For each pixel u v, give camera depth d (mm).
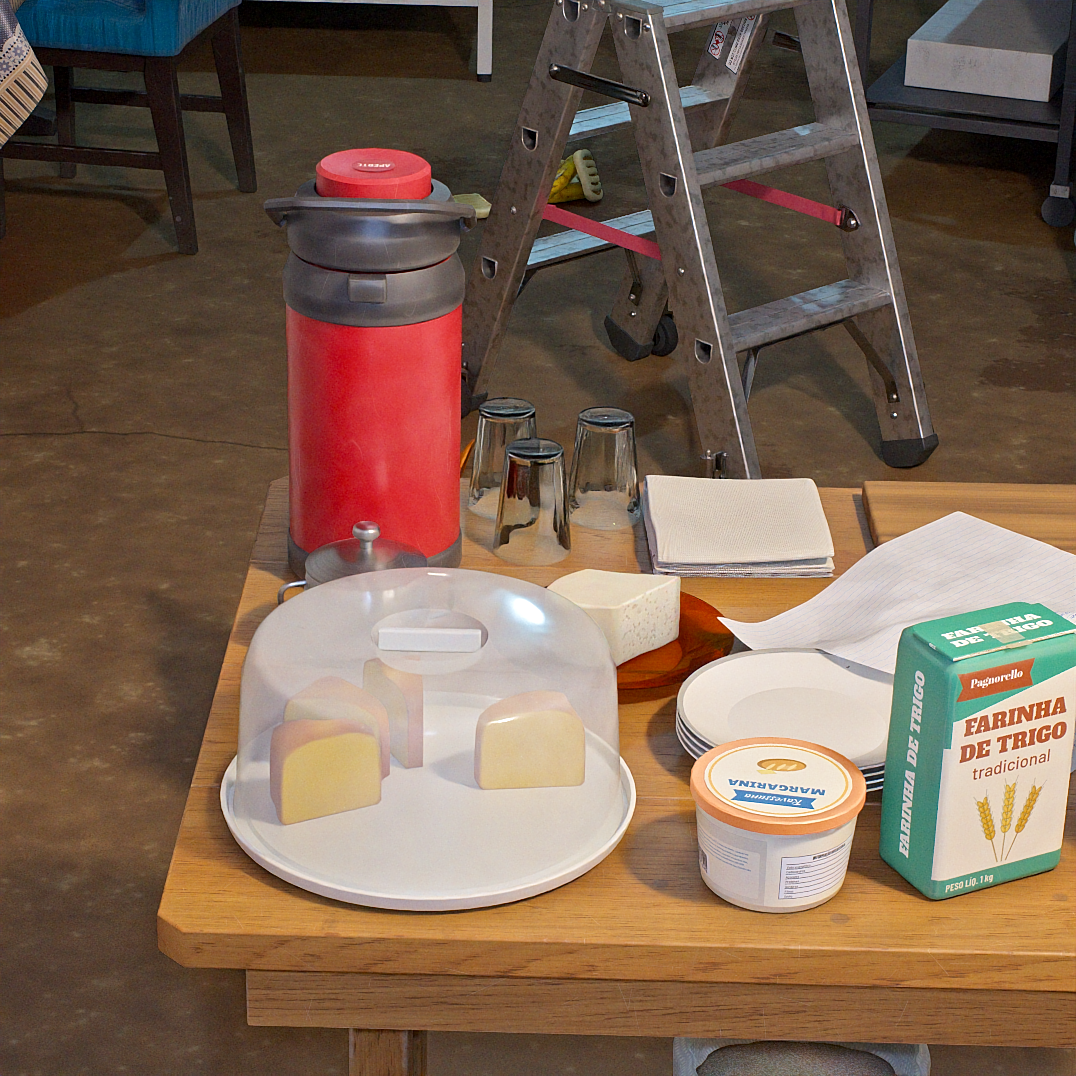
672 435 4610
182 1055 2982
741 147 4293
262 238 5505
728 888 1817
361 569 2084
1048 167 6060
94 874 3314
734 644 2172
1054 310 5213
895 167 6036
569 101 4280
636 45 4130
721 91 4575
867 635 2144
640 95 4142
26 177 5841
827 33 4365
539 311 5149
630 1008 1890
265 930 1784
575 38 4227
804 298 4378
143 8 5271
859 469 4494
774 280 5336
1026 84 5723
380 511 2196
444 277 2148
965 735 1782
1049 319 5166
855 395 4793
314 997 1891
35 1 5266
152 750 3594
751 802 1797
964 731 1780
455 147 6106
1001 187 5918
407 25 7089
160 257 5386
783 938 1788
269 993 1891
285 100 6424
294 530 2248
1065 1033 1892
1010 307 5223
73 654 3838
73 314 5083
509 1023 1897
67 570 4085
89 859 3345
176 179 5343
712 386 4202
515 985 1884
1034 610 1827
